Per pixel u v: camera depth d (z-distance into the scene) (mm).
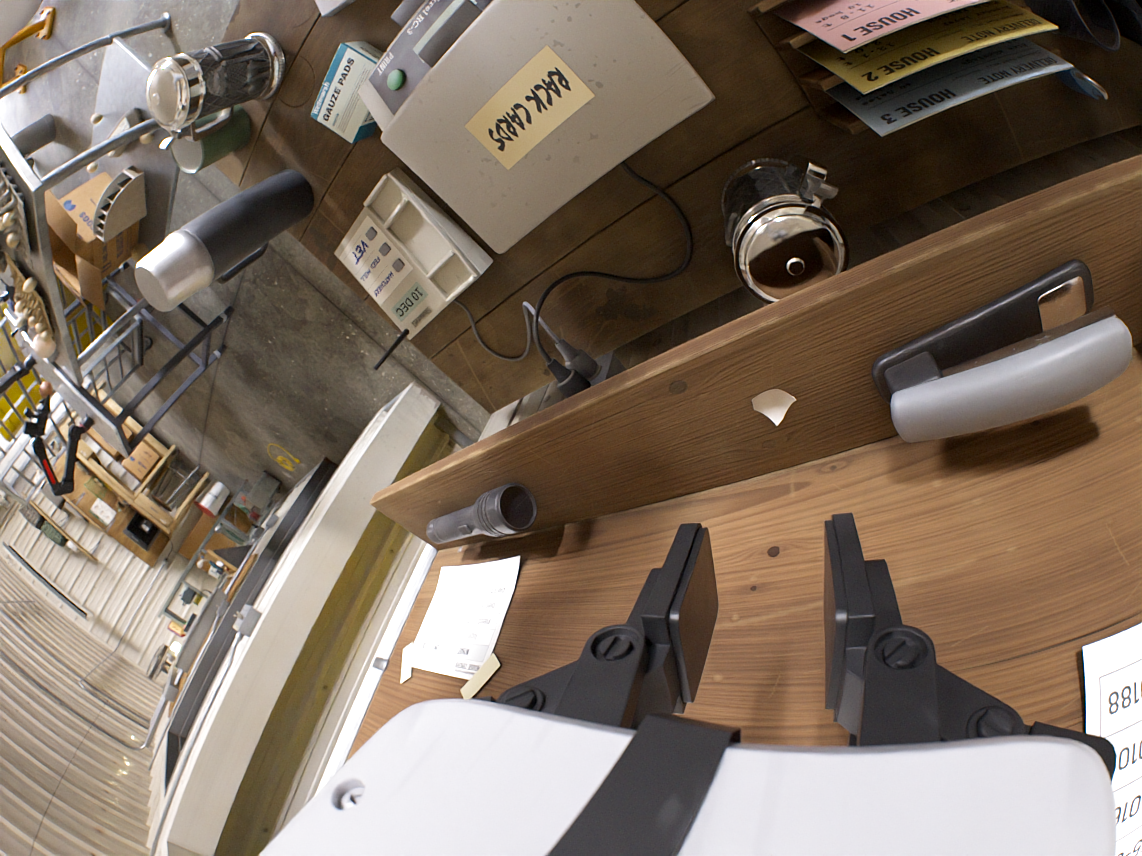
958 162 256
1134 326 98
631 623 91
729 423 268
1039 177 233
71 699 1402
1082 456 124
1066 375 105
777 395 238
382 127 299
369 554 1620
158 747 1495
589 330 565
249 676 1079
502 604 403
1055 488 132
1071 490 123
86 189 927
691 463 307
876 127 195
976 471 176
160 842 716
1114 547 90
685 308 500
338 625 1434
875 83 170
